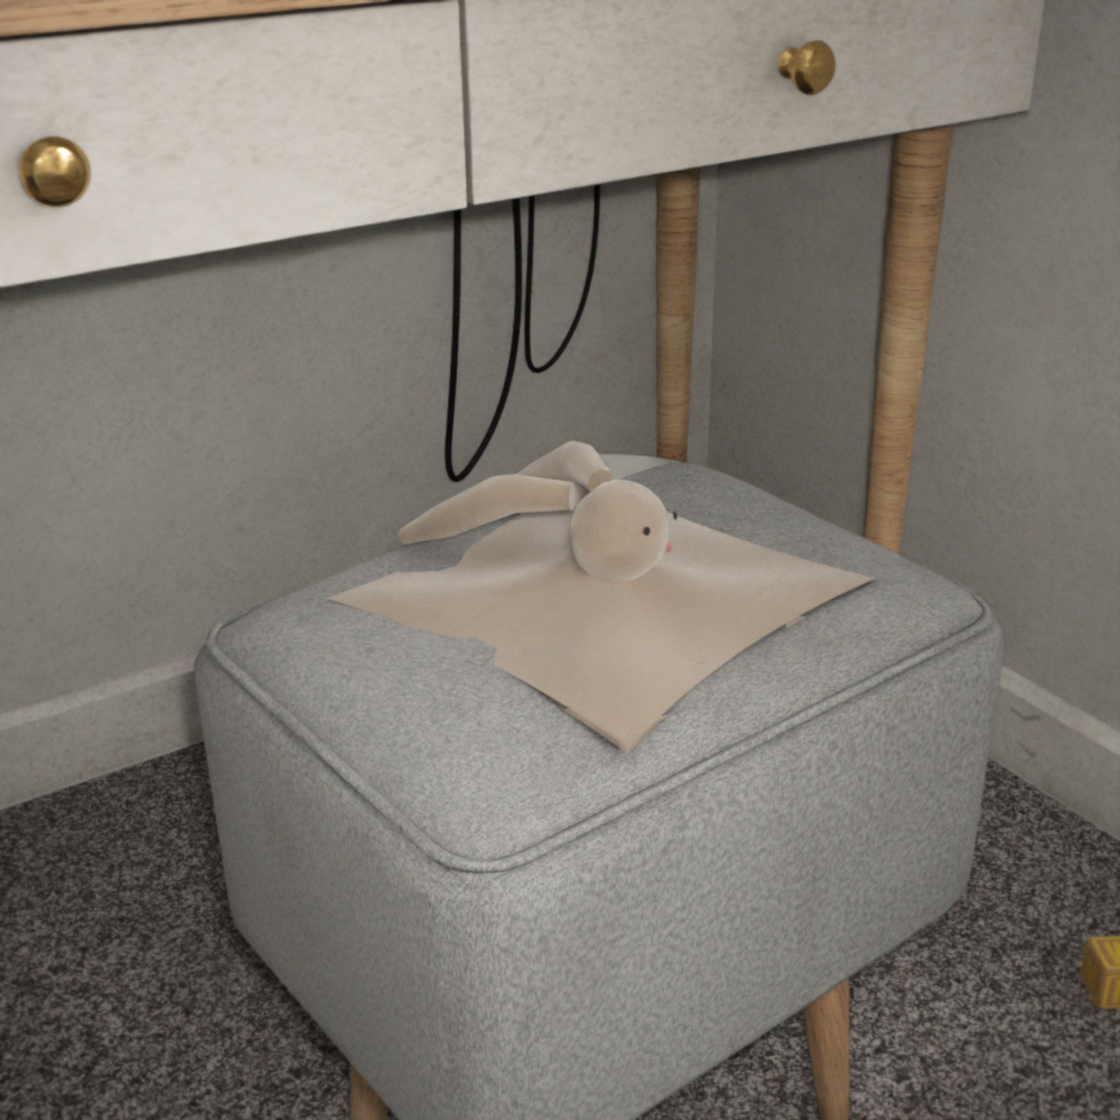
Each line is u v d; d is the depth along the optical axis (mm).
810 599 810
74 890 1270
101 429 1293
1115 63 1121
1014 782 1390
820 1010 977
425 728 715
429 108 840
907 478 1279
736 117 962
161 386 1308
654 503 789
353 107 814
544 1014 689
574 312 1526
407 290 1407
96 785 1402
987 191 1259
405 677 748
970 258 1295
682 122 940
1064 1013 1131
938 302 1341
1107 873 1273
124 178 761
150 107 754
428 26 820
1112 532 1243
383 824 685
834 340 1473
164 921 1235
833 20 975
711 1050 795
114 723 1401
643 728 704
